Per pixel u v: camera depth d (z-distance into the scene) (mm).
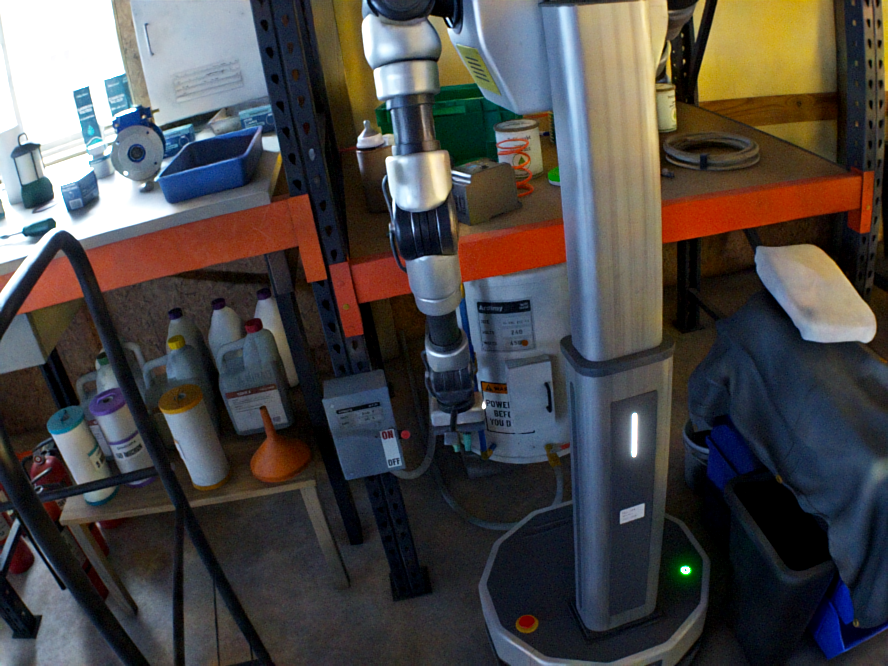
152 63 2074
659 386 1025
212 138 1569
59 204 1566
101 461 1622
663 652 1237
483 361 1922
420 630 1684
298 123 1202
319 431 1793
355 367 1449
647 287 958
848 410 1184
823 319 1254
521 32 863
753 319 1405
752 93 2791
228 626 1751
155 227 1233
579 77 805
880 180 1451
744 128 1915
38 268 718
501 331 1850
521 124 1654
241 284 2669
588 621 1287
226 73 2141
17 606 1679
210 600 1845
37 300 1259
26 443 2722
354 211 1659
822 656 1351
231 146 1584
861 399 1198
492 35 858
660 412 1049
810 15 2644
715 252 3131
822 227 3169
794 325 1359
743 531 1330
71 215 1414
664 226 1416
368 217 1601
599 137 843
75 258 906
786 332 1352
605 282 939
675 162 1644
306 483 1642
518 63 882
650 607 1290
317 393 1741
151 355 2738
